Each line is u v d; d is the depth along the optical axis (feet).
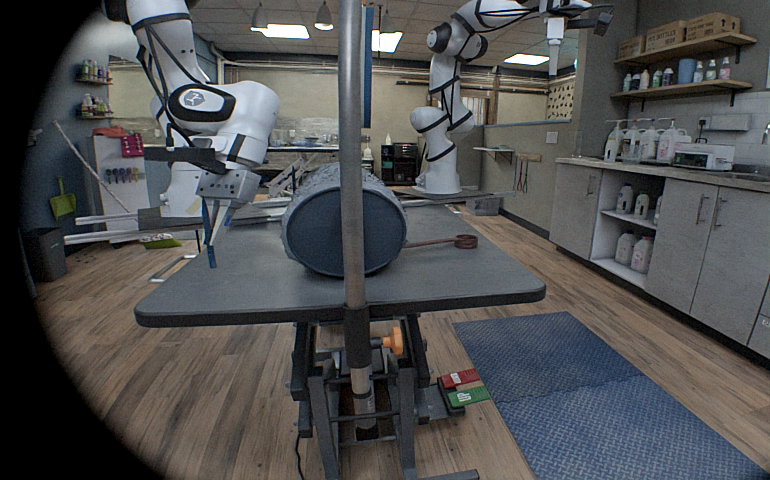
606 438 3.482
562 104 22.982
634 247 7.730
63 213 7.548
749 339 4.728
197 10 12.223
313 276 2.029
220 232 2.047
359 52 1.358
